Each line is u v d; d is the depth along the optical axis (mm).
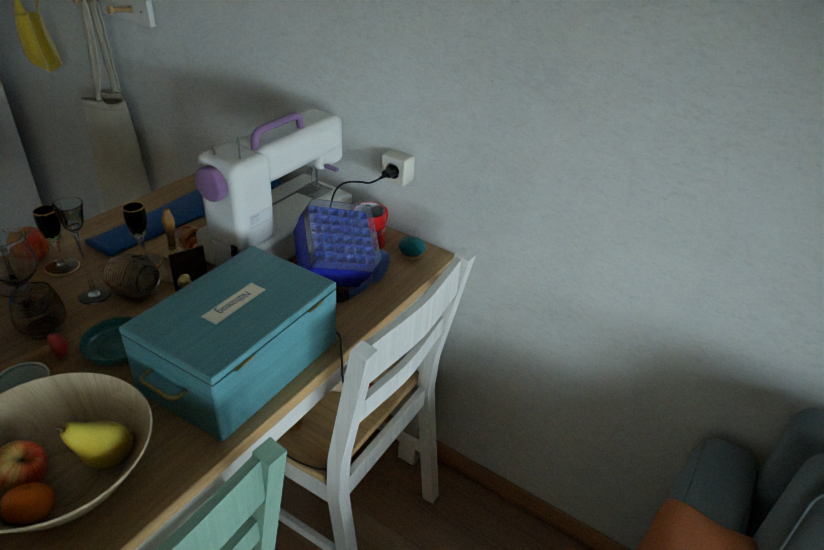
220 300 1098
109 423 933
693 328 1278
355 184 1618
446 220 1505
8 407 971
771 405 1263
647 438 1476
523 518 1803
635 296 1317
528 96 1242
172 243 1349
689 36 1038
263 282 1148
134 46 1857
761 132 1045
